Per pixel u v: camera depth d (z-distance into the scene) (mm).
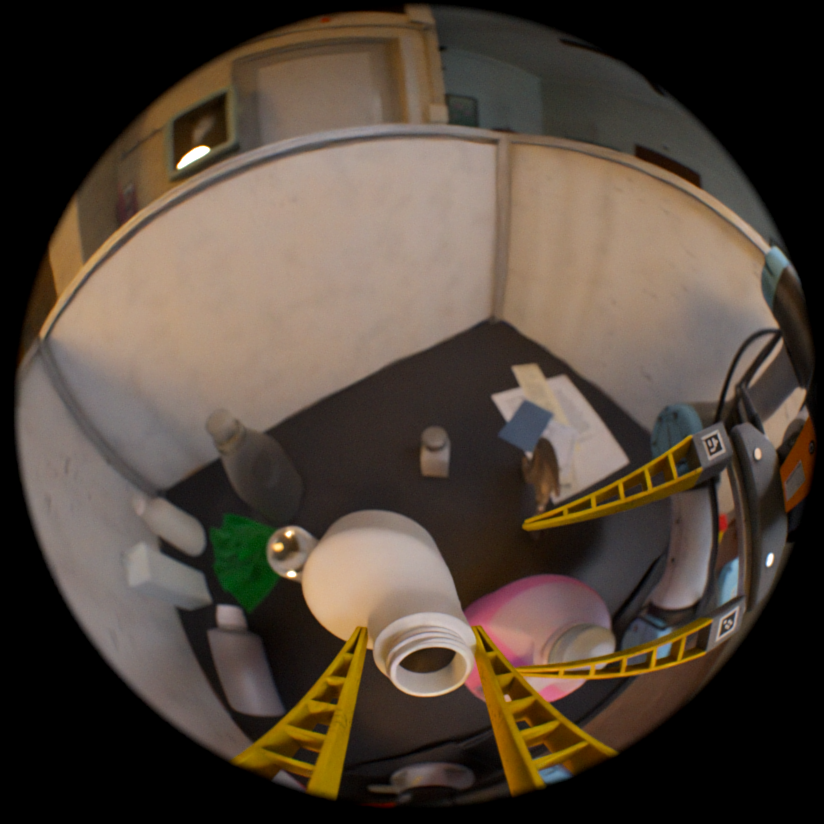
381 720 227
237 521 459
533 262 626
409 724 221
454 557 426
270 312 479
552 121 2012
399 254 555
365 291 573
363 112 635
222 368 476
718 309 263
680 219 243
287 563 281
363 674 294
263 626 338
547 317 692
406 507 493
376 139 351
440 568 125
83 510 183
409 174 434
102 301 219
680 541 172
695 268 272
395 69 471
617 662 231
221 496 513
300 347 567
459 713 233
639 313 448
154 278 288
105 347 269
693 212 203
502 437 573
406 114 673
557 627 141
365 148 358
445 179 481
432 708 245
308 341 569
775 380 84
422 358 749
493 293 797
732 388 283
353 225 461
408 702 256
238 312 438
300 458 573
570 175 392
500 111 1877
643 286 408
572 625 135
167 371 399
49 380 134
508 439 568
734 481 60
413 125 337
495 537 442
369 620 91
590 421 576
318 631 344
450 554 431
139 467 437
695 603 116
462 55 1044
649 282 390
